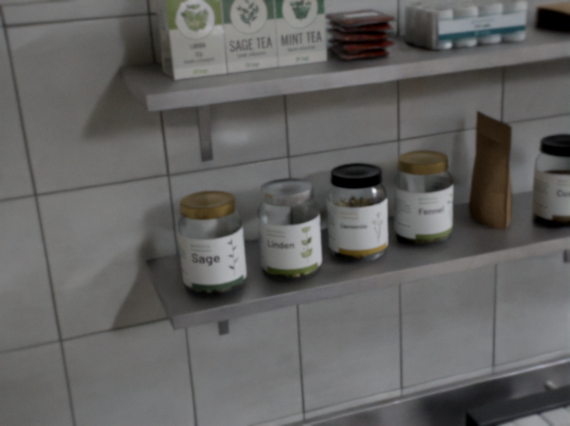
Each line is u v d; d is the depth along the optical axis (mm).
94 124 1302
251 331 1515
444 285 1624
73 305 1387
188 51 1165
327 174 1463
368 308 1583
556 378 1771
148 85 1148
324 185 1468
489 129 1447
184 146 1361
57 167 1305
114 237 1372
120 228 1370
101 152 1320
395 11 1407
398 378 1661
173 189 1378
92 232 1357
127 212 1365
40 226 1329
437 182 1439
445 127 1511
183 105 1112
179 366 1489
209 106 1353
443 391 1683
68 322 1394
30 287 1353
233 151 1391
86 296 1389
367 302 1578
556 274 1707
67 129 1291
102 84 1287
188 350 1488
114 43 1273
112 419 1479
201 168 1383
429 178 1444
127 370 1458
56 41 1246
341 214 1323
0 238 1312
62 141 1295
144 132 1332
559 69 1550
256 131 1394
